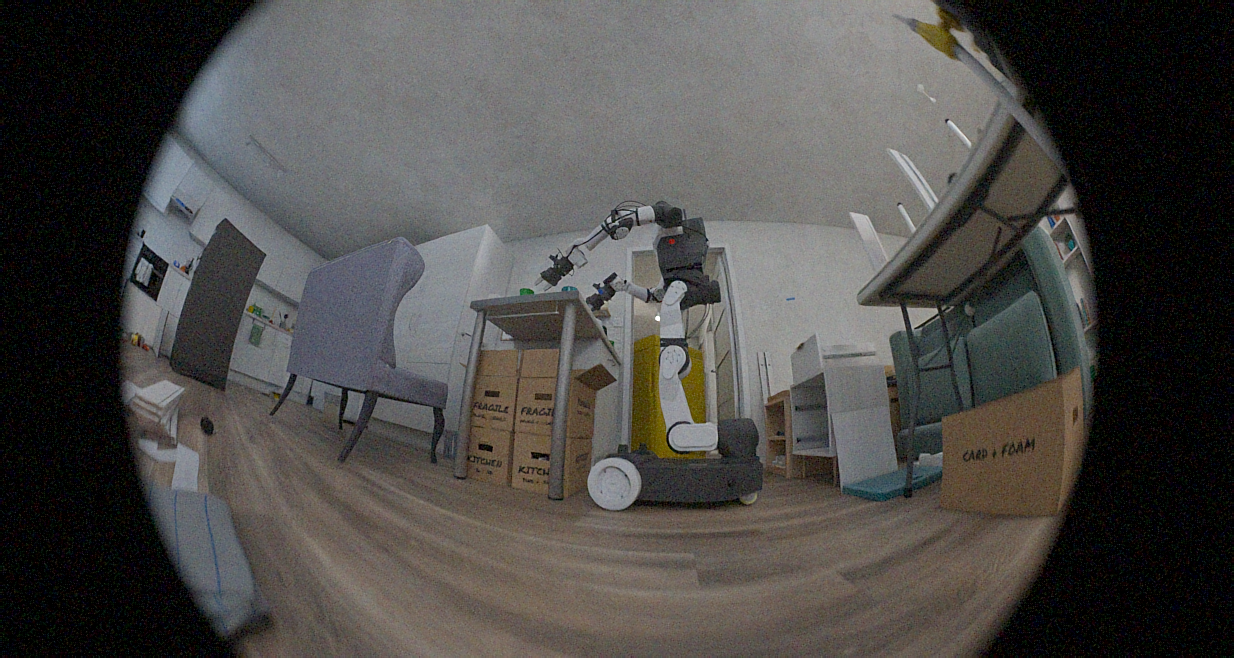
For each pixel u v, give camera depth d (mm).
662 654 186
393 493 644
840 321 2042
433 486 870
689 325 5359
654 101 1513
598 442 1613
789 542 470
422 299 2355
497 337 2719
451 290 2287
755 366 2113
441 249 2544
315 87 726
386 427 2044
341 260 1181
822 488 913
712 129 1672
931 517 268
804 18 608
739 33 889
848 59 731
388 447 1474
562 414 1121
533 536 587
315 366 1032
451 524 551
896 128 1009
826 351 1087
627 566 455
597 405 1622
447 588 275
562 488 1036
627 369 2322
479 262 2408
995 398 370
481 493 935
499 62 1172
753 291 2325
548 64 1238
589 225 2888
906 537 261
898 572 177
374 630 119
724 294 2499
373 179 1934
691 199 2425
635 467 973
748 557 441
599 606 303
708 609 277
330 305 1109
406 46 833
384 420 2003
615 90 1448
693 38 1002
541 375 1281
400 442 1888
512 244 3125
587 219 2798
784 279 2295
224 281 652
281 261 2055
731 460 991
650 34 1017
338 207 2144
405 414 1967
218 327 632
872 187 1687
